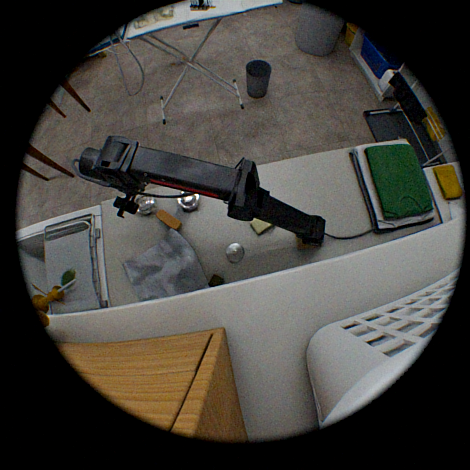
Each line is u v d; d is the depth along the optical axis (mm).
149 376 82
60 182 1720
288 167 738
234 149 1759
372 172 669
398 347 135
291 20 2199
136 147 318
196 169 328
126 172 307
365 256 156
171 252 655
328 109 1851
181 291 633
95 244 673
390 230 673
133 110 1880
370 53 1747
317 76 1952
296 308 148
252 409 131
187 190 353
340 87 1919
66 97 1977
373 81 1828
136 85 1959
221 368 101
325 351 103
